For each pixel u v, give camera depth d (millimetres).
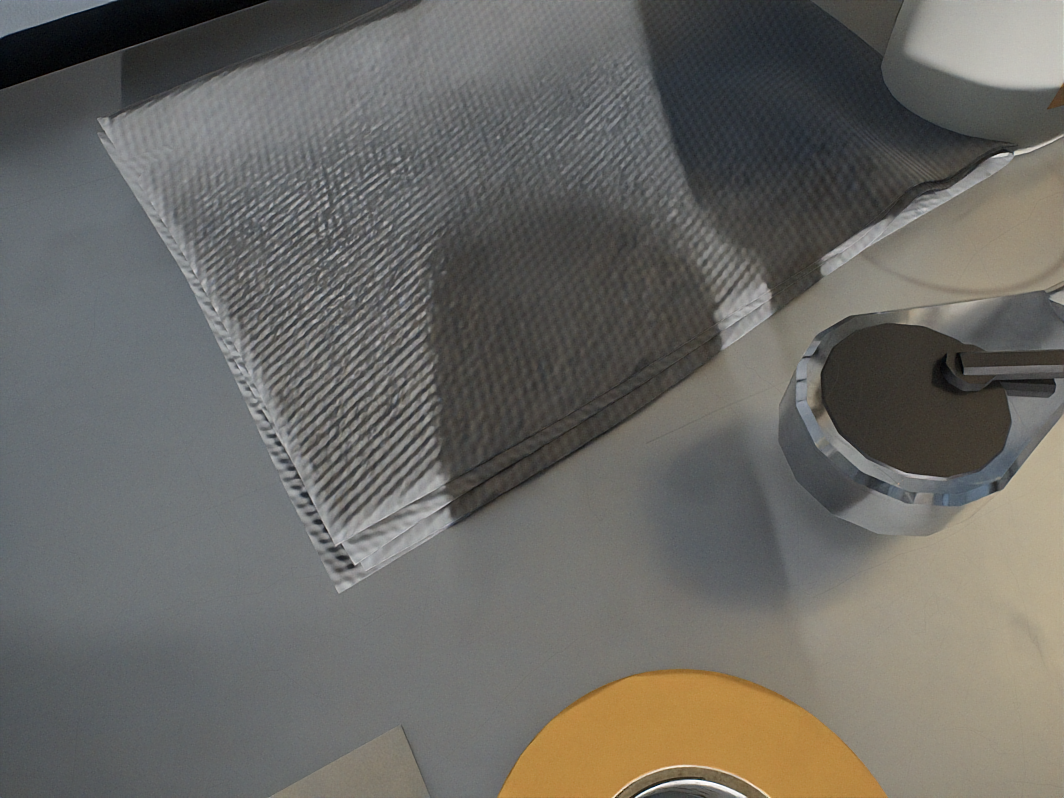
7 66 294
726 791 122
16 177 229
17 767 146
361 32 236
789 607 155
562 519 166
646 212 204
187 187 216
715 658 150
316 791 140
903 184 194
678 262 195
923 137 209
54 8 233
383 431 173
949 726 142
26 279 208
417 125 226
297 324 190
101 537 169
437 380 180
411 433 173
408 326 188
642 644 152
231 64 231
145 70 253
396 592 160
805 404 141
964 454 134
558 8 248
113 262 210
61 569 165
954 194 208
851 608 154
